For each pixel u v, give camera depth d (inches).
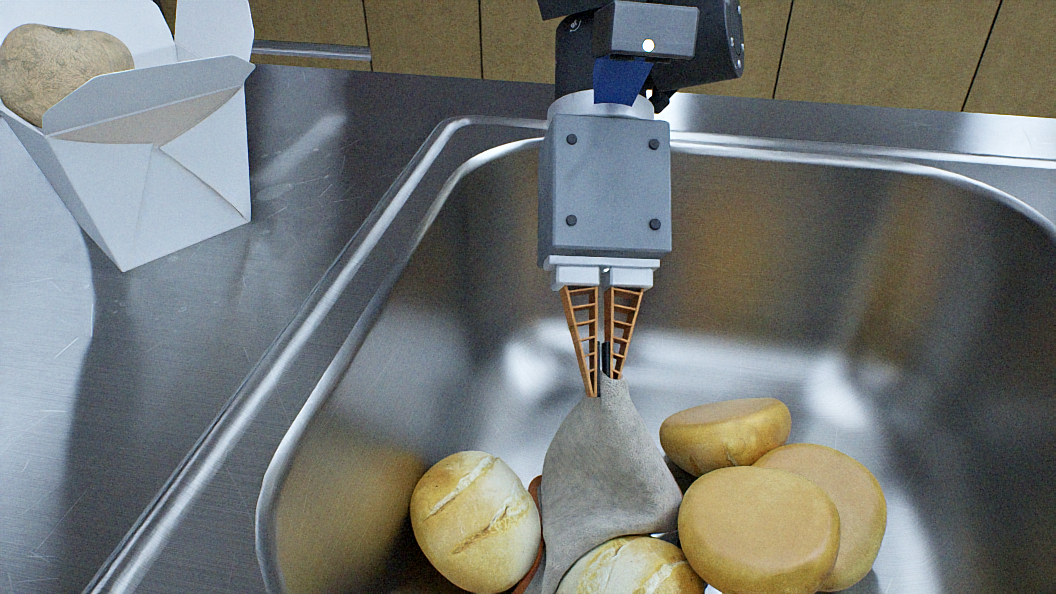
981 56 65.03
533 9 70.03
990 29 63.80
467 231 20.23
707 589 18.62
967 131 21.67
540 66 73.12
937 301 20.48
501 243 21.90
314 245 16.52
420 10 72.19
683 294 23.21
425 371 17.67
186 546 10.09
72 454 11.51
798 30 66.57
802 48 67.39
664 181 16.31
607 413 16.34
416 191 18.48
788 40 67.23
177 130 14.96
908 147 20.76
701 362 23.74
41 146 14.07
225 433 11.71
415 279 16.54
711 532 15.56
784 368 23.36
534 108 23.11
